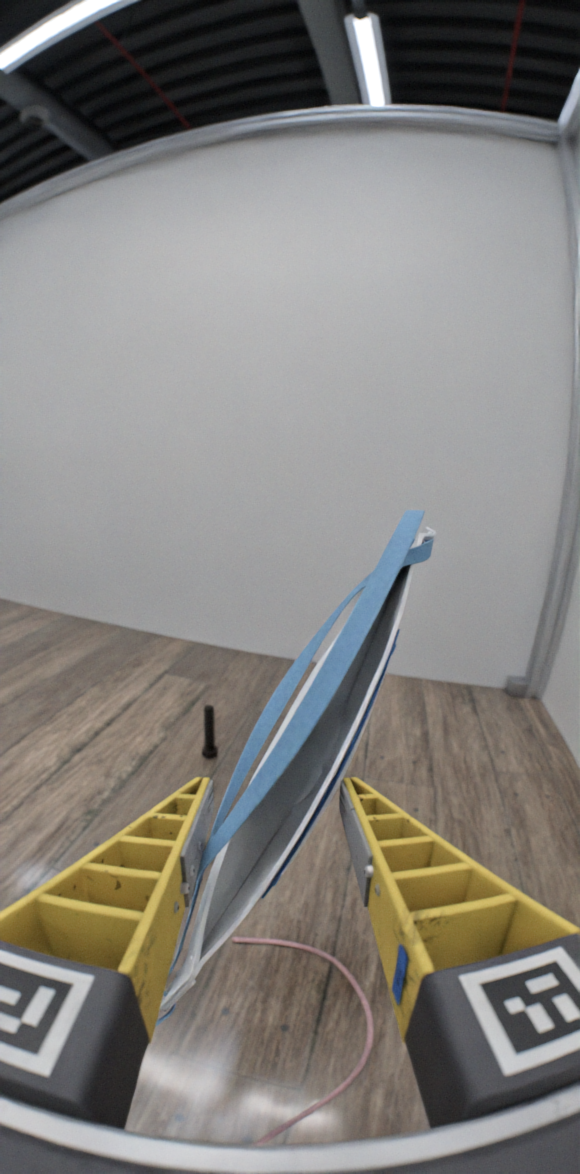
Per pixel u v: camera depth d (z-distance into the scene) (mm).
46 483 773
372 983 201
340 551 649
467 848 321
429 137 438
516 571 582
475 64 1973
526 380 513
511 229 455
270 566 685
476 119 385
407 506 605
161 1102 110
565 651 529
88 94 2544
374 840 81
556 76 1758
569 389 497
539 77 1837
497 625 608
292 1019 175
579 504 511
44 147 3219
